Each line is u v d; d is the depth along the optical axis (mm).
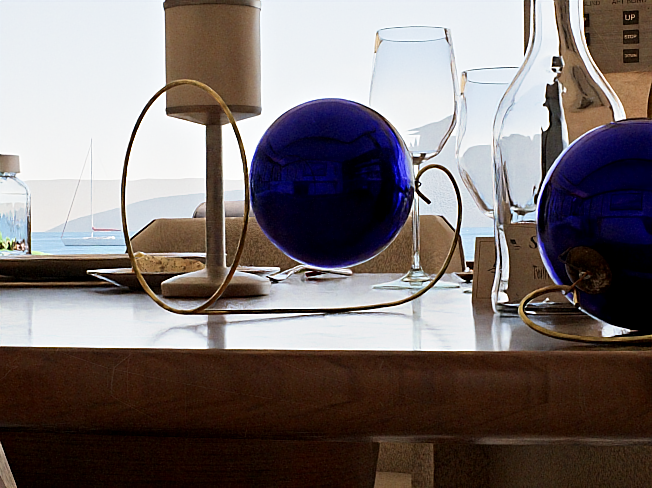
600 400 661
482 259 1100
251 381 695
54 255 1795
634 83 3354
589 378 661
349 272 1684
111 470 1208
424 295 1216
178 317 958
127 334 810
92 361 718
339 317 937
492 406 670
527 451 1662
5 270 1597
